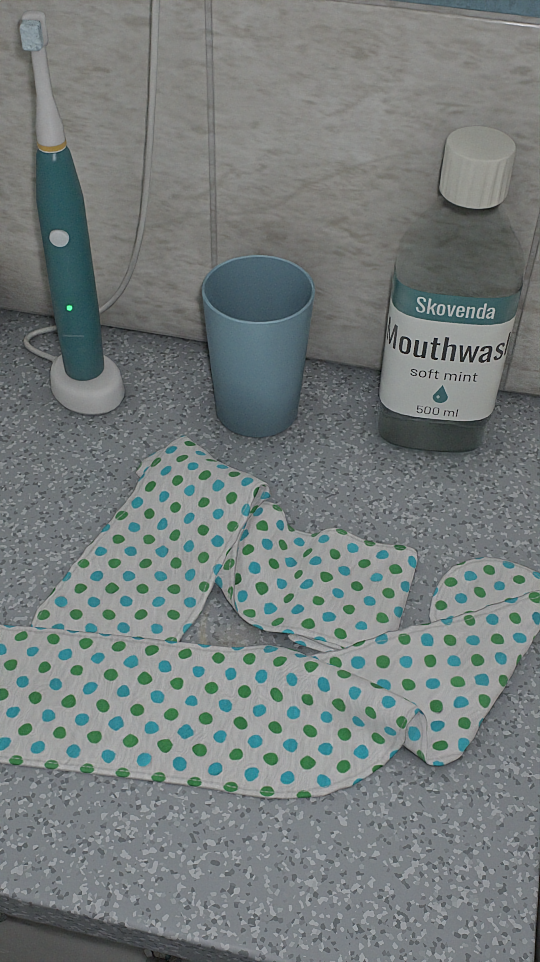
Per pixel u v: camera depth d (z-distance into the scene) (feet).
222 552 1.962
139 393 2.329
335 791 1.694
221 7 1.860
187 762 1.716
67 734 1.746
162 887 1.583
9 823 1.647
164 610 1.921
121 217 2.240
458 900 1.577
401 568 1.968
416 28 1.809
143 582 1.964
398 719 1.672
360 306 2.264
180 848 1.625
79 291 2.079
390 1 1.790
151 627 1.896
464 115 1.902
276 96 1.959
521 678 1.845
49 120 1.834
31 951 1.948
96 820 1.653
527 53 1.796
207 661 1.843
